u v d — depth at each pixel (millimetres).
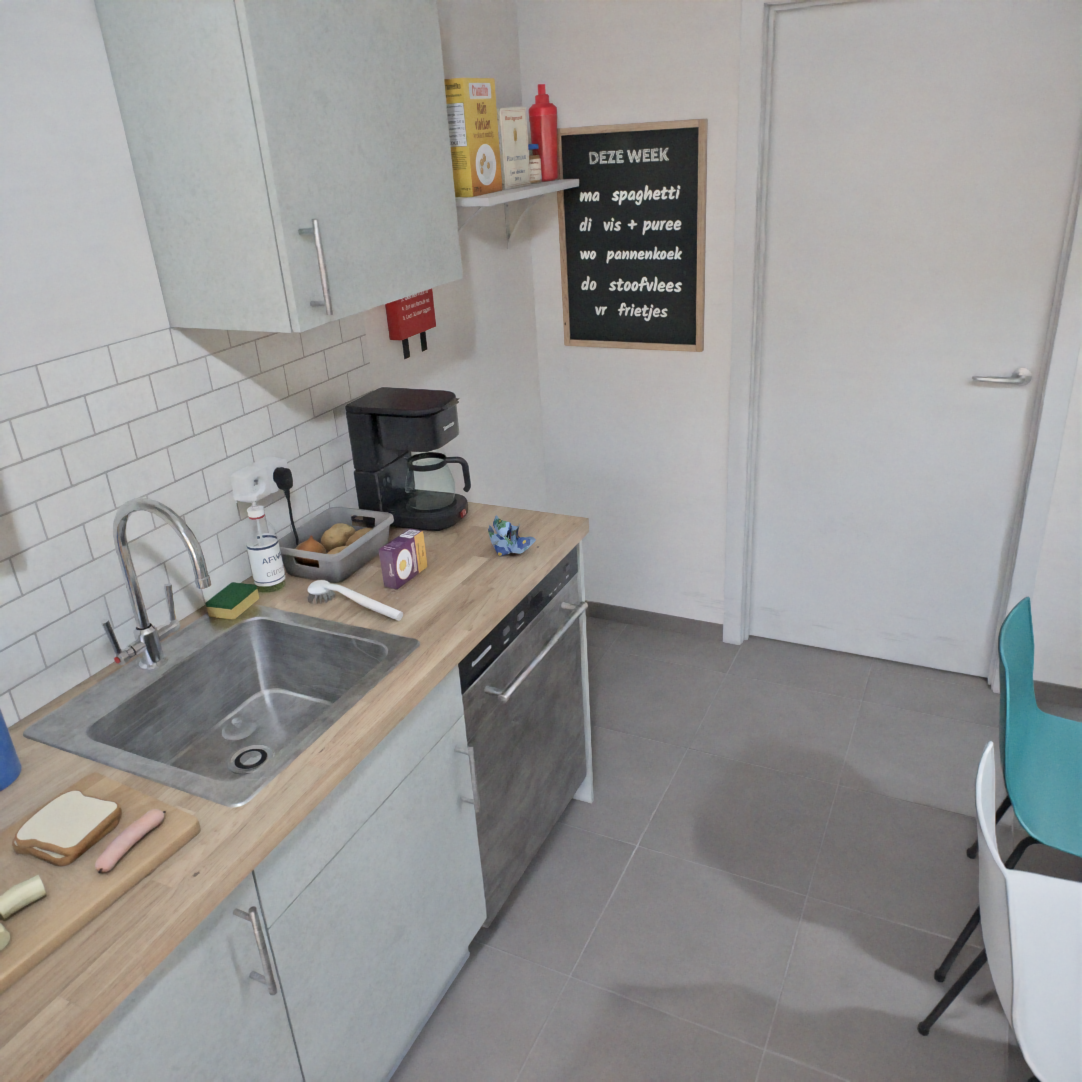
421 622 1865
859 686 3116
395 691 1642
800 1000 2045
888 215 2676
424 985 1886
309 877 1479
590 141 2897
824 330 2884
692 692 3144
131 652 1717
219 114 1565
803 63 2618
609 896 2348
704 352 3025
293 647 1914
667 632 3517
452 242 2097
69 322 1626
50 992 1103
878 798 2614
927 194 2611
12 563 1581
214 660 1854
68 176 1589
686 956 2169
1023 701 2090
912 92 2530
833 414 2977
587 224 3009
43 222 1559
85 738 1568
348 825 1559
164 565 1880
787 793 2656
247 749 1793
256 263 1658
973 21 2408
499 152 2599
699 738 2913
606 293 3075
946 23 2435
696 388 3088
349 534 2191
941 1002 1889
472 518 2341
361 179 1779
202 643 1839
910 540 3030
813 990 2066
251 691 1953
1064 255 2499
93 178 1631
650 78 2761
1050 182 2472
